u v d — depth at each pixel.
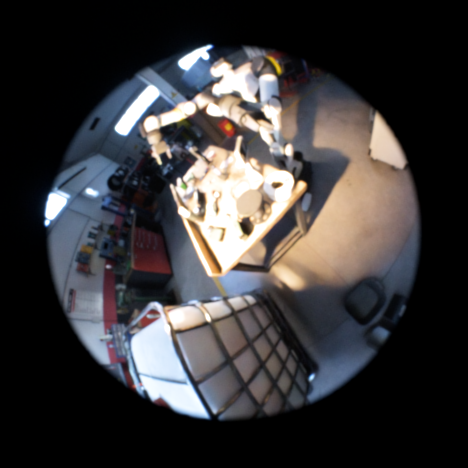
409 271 0.494
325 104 1.505
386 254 0.711
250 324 0.746
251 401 0.267
